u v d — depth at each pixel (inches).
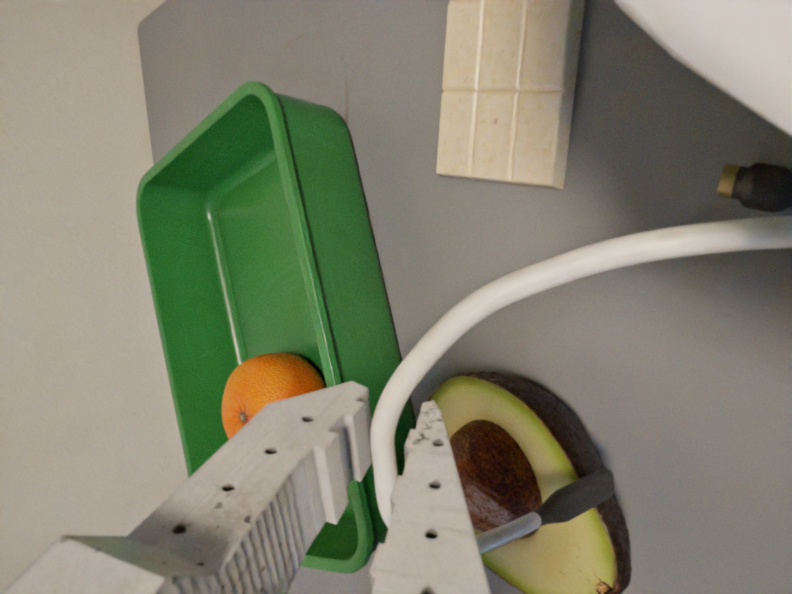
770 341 7.91
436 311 11.87
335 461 4.57
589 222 9.47
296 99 12.31
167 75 18.32
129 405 19.11
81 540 3.30
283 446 4.43
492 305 3.95
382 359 12.12
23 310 17.31
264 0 14.60
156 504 19.55
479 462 8.98
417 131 11.70
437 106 11.30
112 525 18.67
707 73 2.02
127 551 3.36
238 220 16.15
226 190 16.36
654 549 9.31
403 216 12.20
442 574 3.51
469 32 10.29
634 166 8.89
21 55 17.45
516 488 8.83
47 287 17.72
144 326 19.48
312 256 11.28
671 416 8.91
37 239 17.59
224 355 16.54
